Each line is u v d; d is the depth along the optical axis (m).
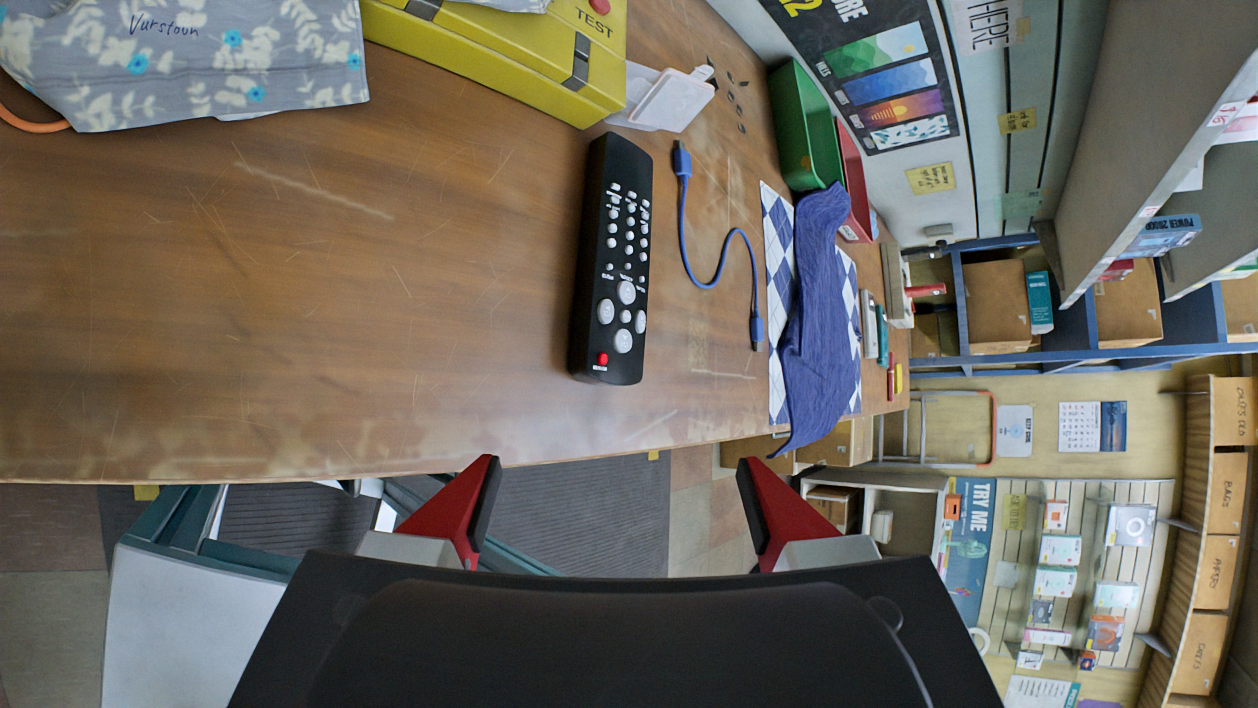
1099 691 1.192
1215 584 0.798
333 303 0.174
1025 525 1.680
